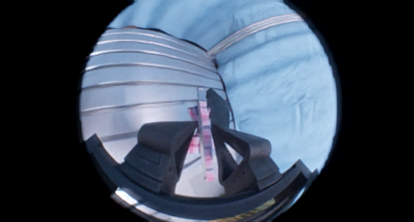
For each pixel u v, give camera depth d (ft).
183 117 0.476
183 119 0.472
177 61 0.545
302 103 0.394
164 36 0.471
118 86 0.197
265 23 0.349
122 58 0.196
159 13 0.222
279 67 0.540
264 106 0.754
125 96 0.231
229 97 1.028
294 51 0.328
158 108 0.369
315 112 0.238
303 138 0.360
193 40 0.792
